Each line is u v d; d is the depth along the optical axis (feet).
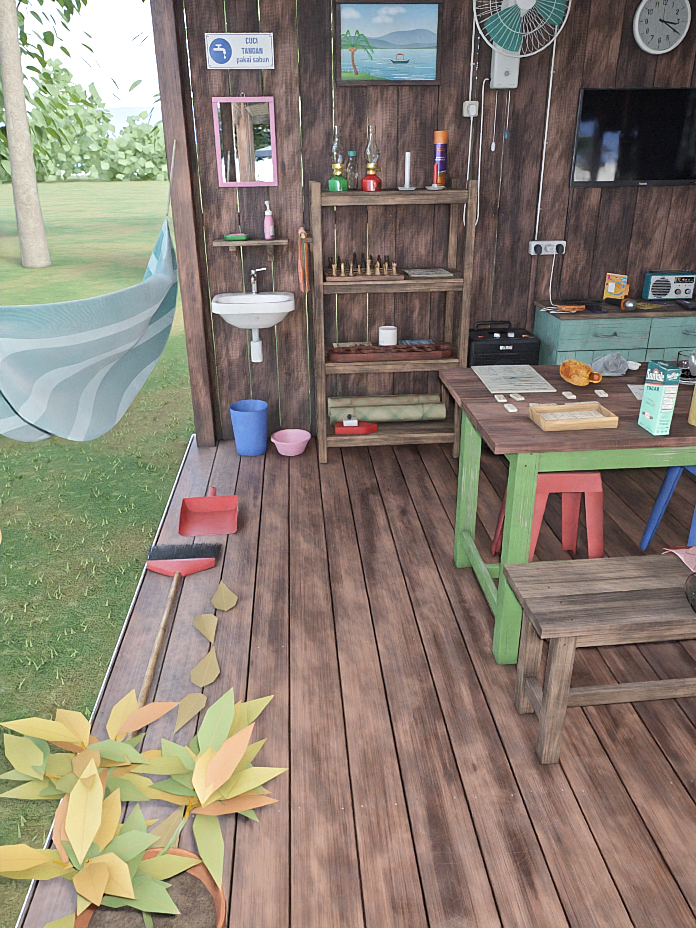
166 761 3.554
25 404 3.963
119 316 5.275
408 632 7.198
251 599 7.786
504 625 6.517
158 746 5.821
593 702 5.794
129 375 6.917
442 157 10.340
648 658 6.771
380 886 4.667
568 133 10.741
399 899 4.583
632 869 4.755
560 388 6.933
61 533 9.251
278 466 11.235
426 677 6.563
